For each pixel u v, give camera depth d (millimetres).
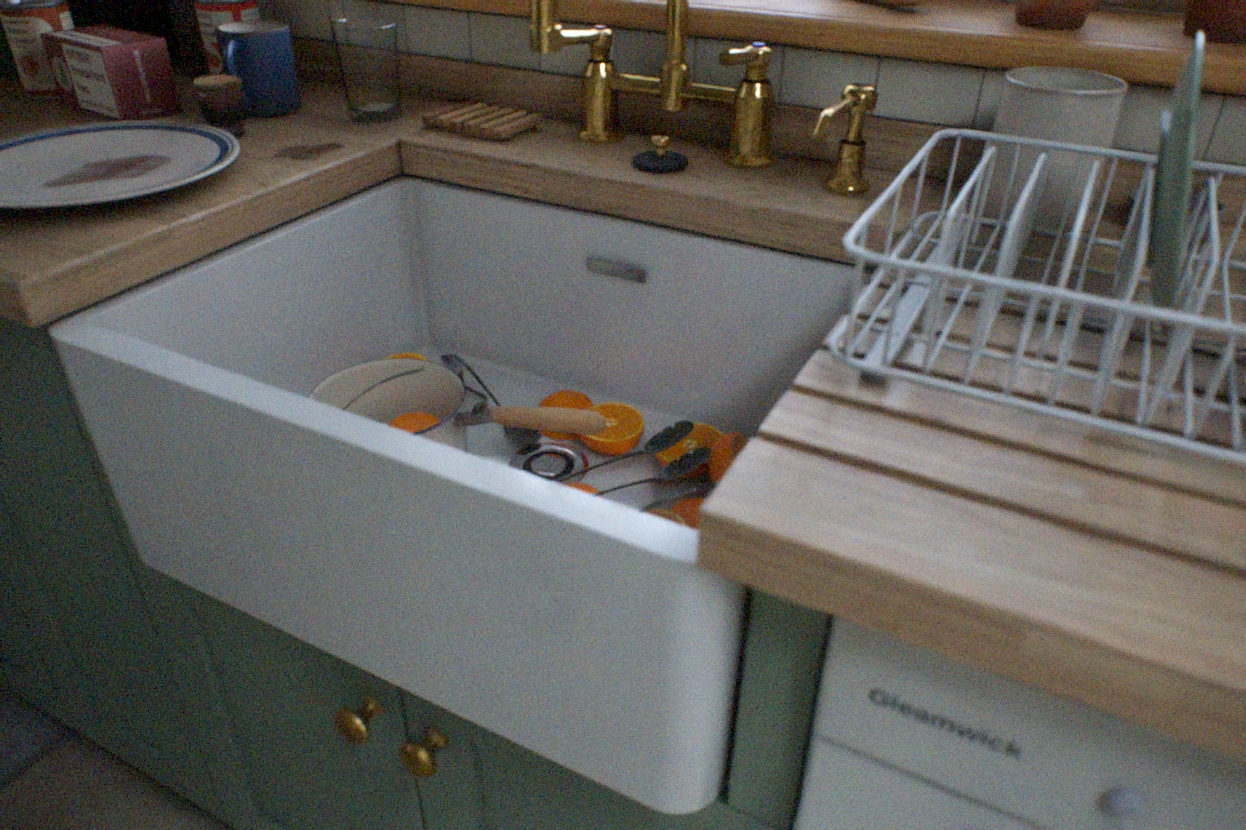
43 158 915
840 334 597
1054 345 621
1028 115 755
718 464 851
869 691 499
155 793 1338
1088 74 795
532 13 712
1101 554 441
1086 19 909
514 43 1084
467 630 634
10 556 1077
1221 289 702
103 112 1060
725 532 466
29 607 1130
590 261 959
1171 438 497
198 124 980
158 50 1050
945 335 599
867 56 904
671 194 888
